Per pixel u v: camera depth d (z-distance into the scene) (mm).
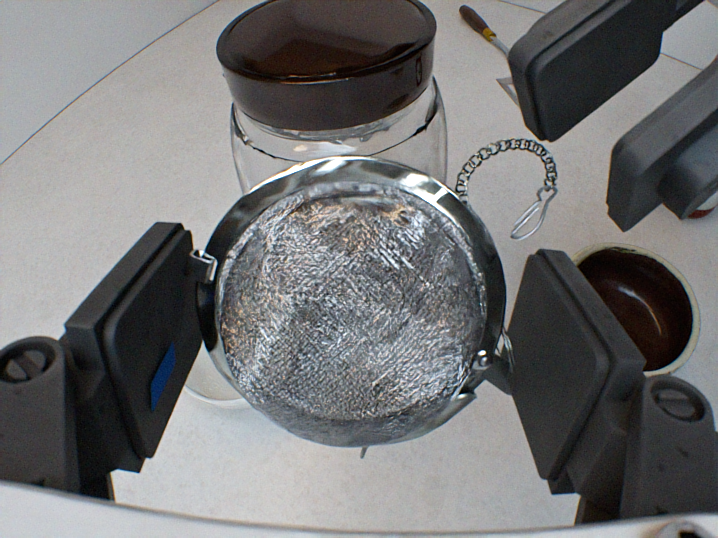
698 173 67
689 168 68
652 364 335
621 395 66
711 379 335
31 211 498
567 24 74
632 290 369
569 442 72
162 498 314
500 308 97
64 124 599
